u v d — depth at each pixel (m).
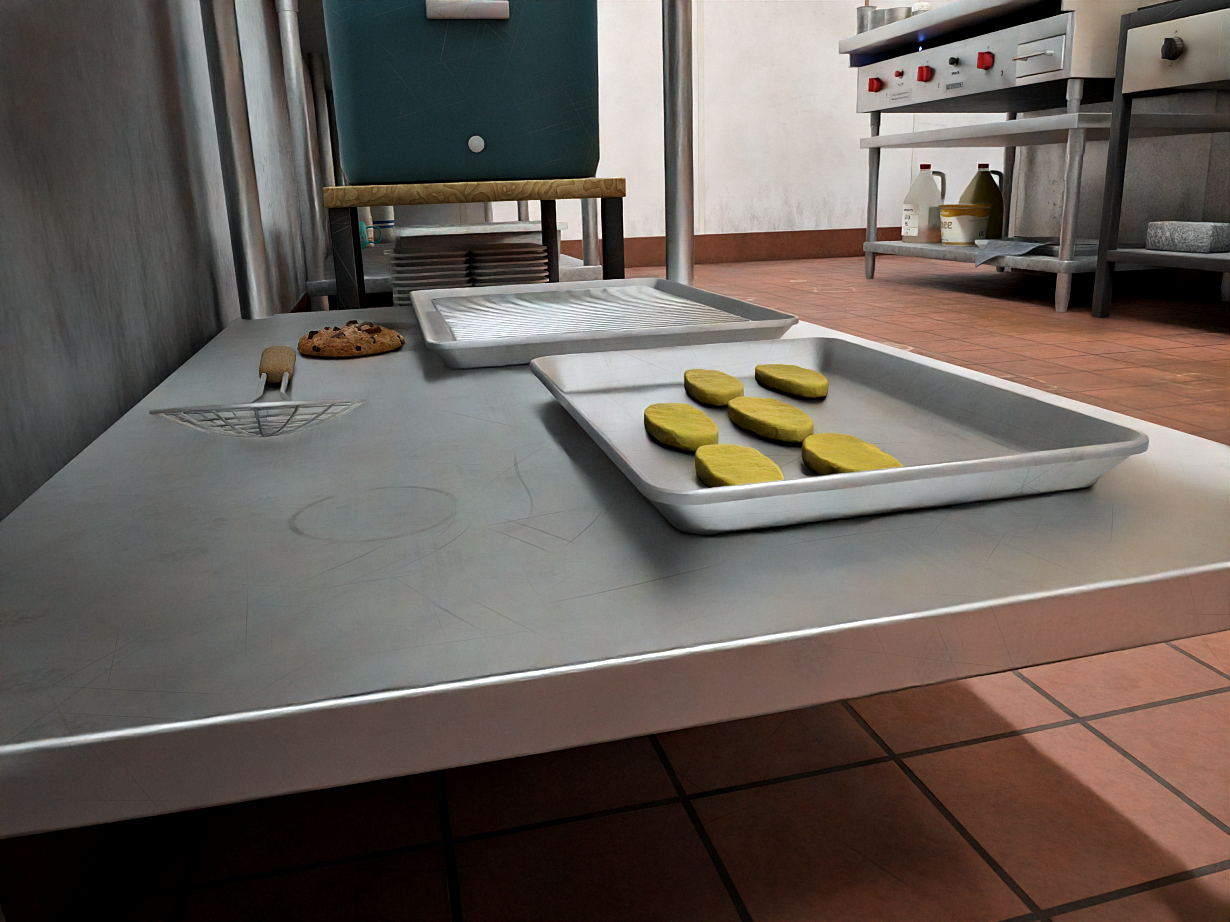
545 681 0.279
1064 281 2.677
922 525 0.385
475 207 4.443
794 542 0.371
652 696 0.289
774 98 4.657
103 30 0.734
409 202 1.365
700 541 0.375
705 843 0.550
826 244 4.934
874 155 3.634
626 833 0.561
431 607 0.323
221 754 0.259
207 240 1.108
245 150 1.096
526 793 0.602
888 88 3.379
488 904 0.507
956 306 2.887
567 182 1.414
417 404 0.640
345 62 1.309
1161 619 0.335
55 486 0.477
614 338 0.776
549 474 0.471
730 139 4.658
